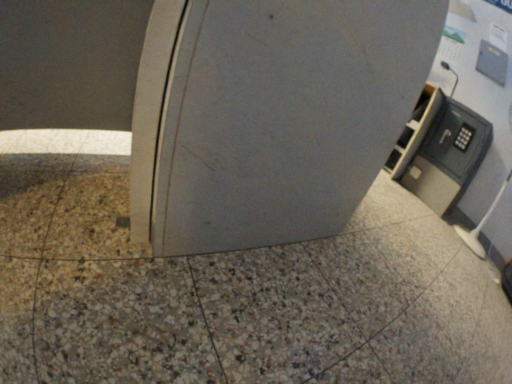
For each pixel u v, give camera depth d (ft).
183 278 1.268
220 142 1.027
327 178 1.520
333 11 0.797
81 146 1.978
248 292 1.335
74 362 0.619
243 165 1.164
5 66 0.966
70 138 2.022
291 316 1.271
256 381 0.882
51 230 1.119
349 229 2.329
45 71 1.330
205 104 0.885
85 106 1.758
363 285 1.668
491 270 2.814
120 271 1.140
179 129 0.906
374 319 1.389
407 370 1.022
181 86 0.798
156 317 1.009
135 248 1.311
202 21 0.671
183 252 1.397
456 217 4.434
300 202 1.560
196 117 0.905
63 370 0.548
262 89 0.941
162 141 0.906
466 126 3.289
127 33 1.538
